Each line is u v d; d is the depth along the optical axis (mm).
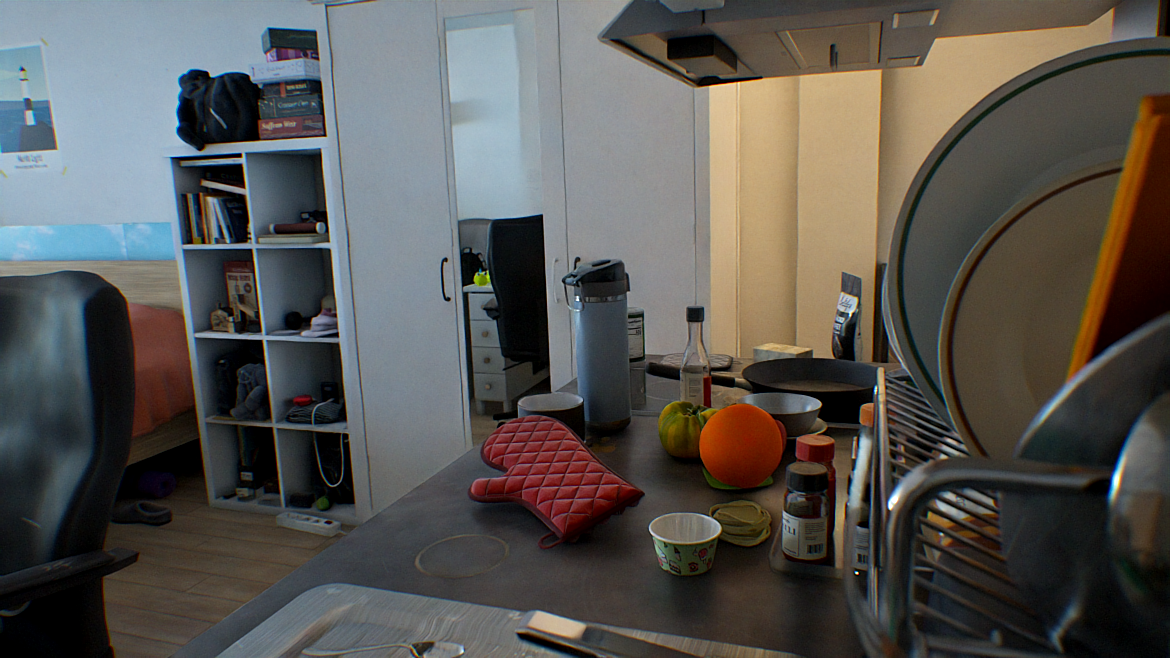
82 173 3742
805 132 2579
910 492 212
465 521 896
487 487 923
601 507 841
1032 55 2401
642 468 1043
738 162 2701
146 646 2300
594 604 709
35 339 1506
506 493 912
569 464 924
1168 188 187
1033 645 408
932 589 270
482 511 922
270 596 743
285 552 2876
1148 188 188
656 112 2245
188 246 3099
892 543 217
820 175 2589
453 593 737
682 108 2219
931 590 270
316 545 2924
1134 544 183
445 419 2670
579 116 2321
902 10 942
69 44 3621
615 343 1165
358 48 2516
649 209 2305
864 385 1360
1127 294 209
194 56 3407
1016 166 429
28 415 1498
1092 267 392
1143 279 205
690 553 744
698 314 1167
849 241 2598
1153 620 188
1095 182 382
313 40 2807
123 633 2373
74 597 1328
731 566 769
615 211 2339
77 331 1362
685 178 2253
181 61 3434
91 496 1331
